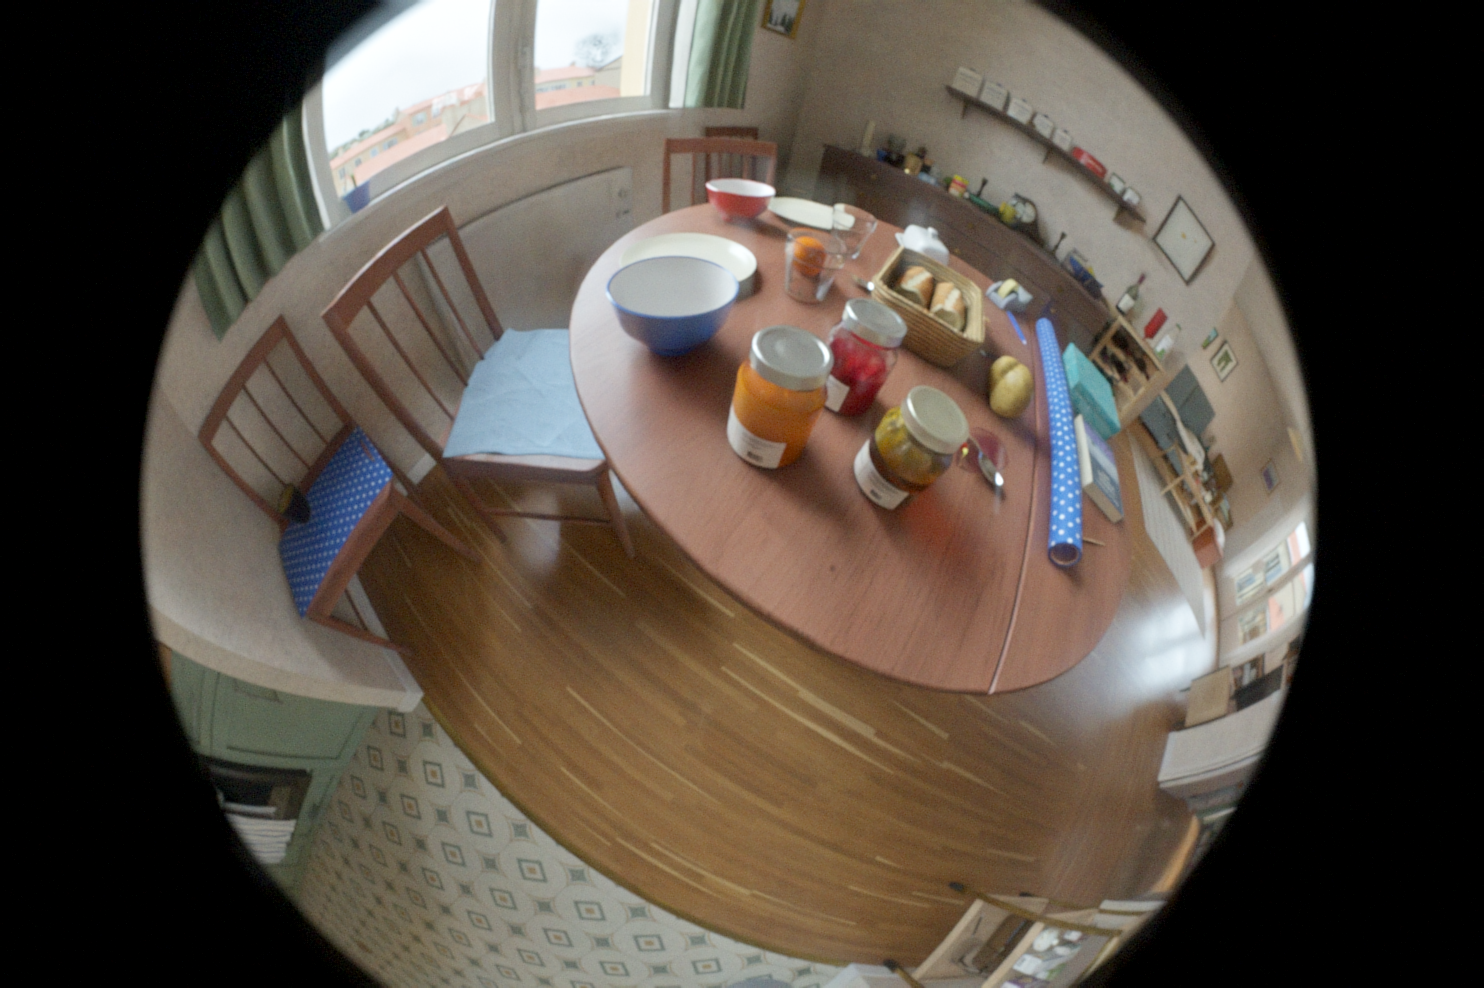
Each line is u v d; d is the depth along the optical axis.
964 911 0.516
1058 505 0.325
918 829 0.721
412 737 0.671
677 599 1.000
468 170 0.525
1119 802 0.610
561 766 0.745
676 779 0.774
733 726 0.858
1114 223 0.660
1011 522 0.332
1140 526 1.453
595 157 0.820
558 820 0.666
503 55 0.257
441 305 0.718
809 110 1.244
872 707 0.907
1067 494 0.320
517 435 0.647
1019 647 0.267
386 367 0.716
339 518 0.503
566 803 0.696
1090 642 0.276
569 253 0.986
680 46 0.516
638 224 1.225
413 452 0.976
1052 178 0.765
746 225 0.586
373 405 0.736
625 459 0.310
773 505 0.306
